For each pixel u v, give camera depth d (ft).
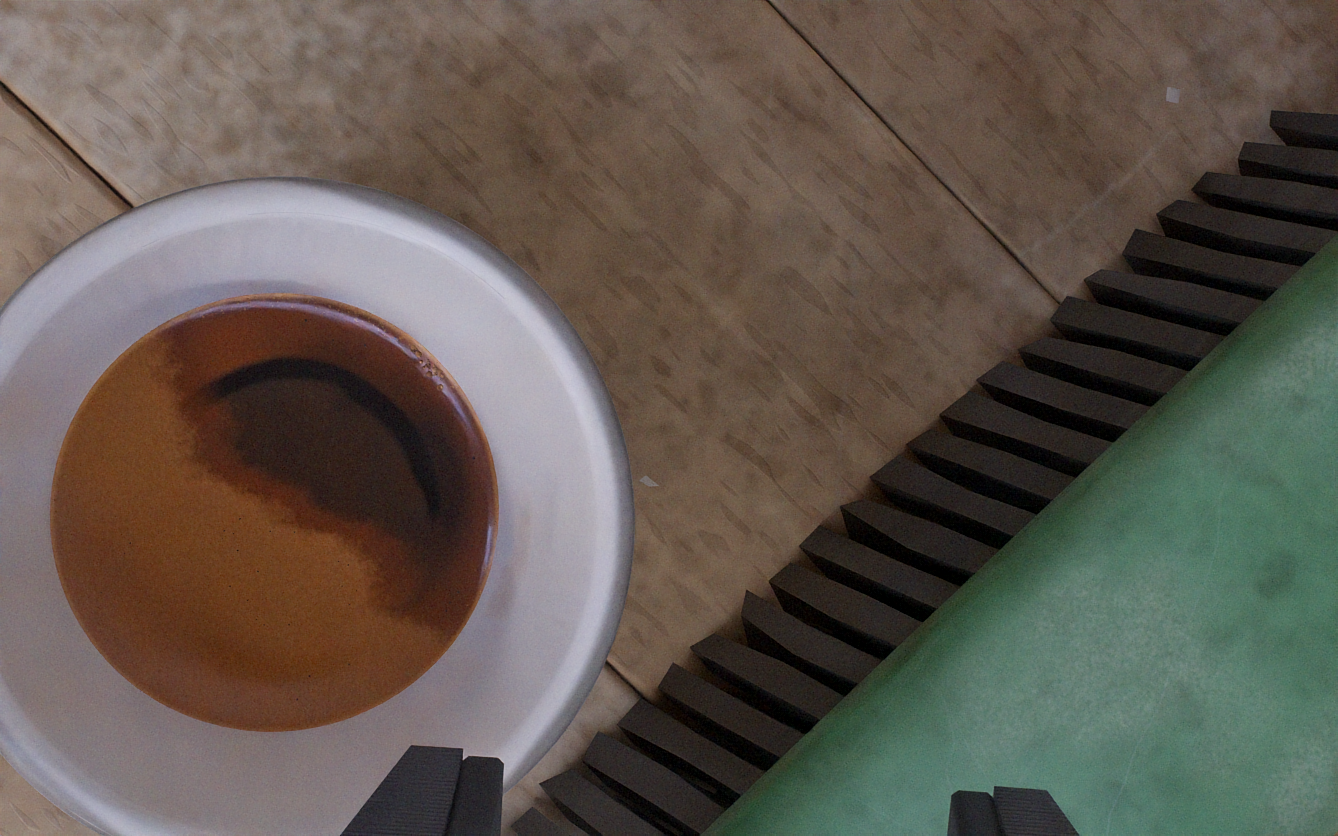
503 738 0.863
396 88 1.031
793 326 1.068
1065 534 0.876
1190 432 0.882
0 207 0.998
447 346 0.924
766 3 1.066
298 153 1.023
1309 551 0.886
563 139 1.046
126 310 0.884
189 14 1.013
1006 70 1.088
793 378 1.069
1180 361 0.977
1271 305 0.913
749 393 1.065
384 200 0.850
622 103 1.051
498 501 0.942
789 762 0.875
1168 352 0.982
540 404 0.892
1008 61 1.088
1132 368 0.984
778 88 1.066
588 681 0.863
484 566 0.942
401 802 0.357
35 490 0.893
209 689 0.924
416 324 0.924
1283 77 1.115
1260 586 0.882
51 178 1.002
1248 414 0.880
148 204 0.836
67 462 0.910
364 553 0.937
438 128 1.035
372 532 0.937
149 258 0.849
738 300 1.063
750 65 1.063
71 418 0.907
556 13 1.045
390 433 0.938
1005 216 1.088
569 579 0.884
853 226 1.074
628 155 1.052
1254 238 1.010
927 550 0.976
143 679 0.917
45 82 1.001
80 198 1.004
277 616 0.930
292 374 0.930
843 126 1.072
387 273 0.893
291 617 0.931
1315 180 1.029
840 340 1.073
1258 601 0.882
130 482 0.918
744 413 1.064
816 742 0.871
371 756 0.901
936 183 1.082
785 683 0.963
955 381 1.084
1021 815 0.367
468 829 0.354
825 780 0.855
